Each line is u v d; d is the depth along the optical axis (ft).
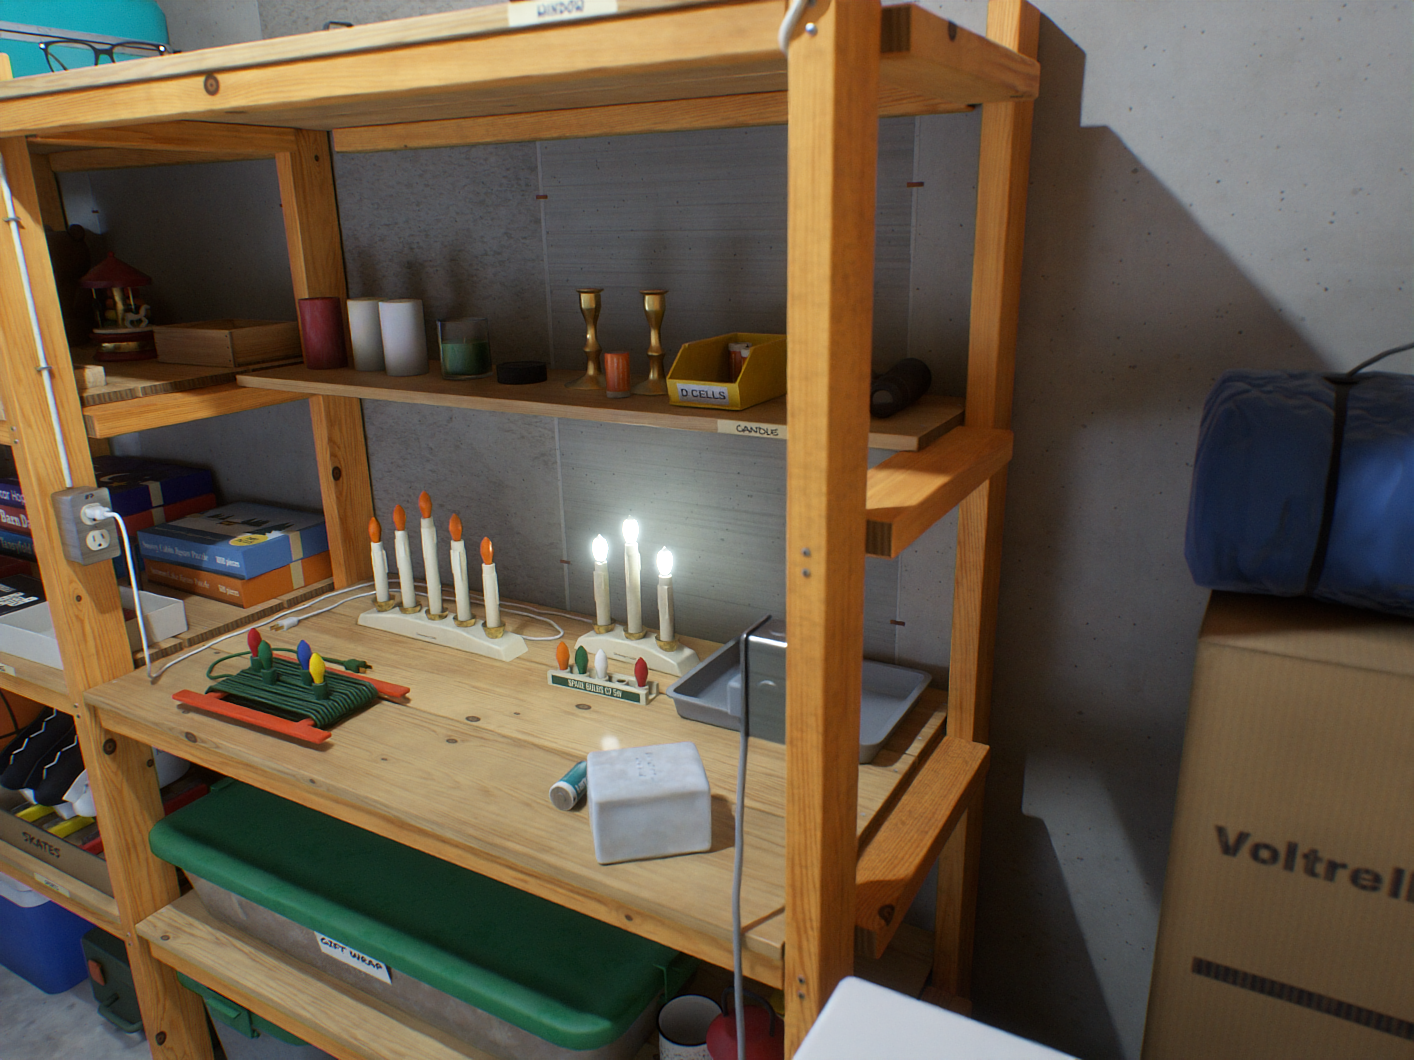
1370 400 2.970
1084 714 4.564
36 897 6.550
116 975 6.427
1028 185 4.086
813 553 2.753
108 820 5.281
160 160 6.490
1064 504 4.357
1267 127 3.637
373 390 5.048
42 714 6.371
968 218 4.237
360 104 4.544
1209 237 3.819
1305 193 3.633
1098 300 4.071
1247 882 3.073
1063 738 4.645
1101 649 4.446
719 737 4.473
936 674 4.879
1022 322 4.241
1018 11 3.659
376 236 5.926
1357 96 3.485
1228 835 3.062
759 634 3.021
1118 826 4.627
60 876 5.877
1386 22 3.394
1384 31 3.403
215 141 5.196
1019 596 4.568
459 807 3.985
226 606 6.125
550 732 4.548
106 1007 6.413
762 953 3.240
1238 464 2.995
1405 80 3.410
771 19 2.434
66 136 4.580
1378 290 3.603
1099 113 3.891
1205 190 3.784
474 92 4.197
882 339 4.564
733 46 2.500
